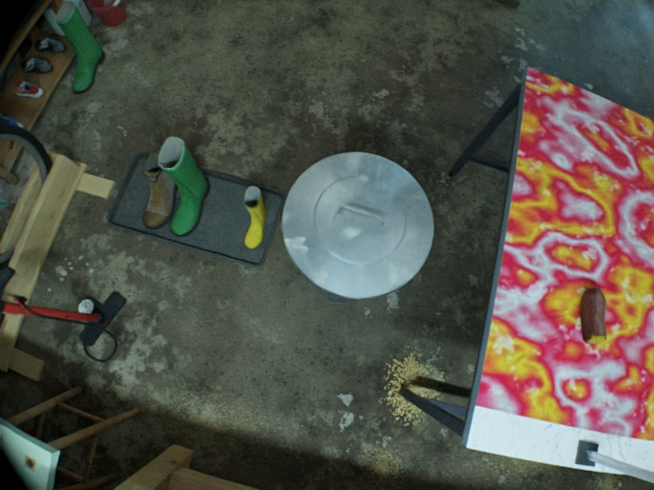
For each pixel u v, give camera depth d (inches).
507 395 32.21
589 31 86.02
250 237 60.88
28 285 54.67
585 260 36.50
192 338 57.46
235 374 56.89
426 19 79.50
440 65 76.43
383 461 56.07
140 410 53.77
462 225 67.62
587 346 34.22
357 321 61.10
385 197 41.02
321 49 74.01
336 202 40.15
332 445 55.87
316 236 39.34
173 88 68.09
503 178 71.16
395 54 75.79
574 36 84.58
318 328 60.11
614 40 86.68
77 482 49.50
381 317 61.72
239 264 61.24
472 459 57.53
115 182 62.08
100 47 68.84
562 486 57.74
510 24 82.49
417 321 62.24
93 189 60.72
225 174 64.90
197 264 60.44
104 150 63.46
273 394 56.80
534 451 31.21
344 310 61.31
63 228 59.14
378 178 41.89
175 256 60.34
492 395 32.07
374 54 75.17
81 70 64.07
